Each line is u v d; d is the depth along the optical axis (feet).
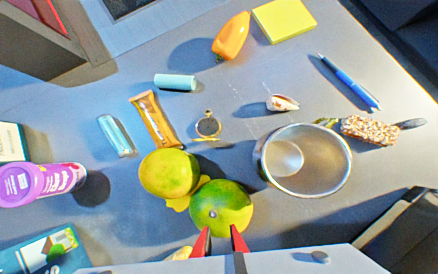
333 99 0.876
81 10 1.103
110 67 1.019
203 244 0.385
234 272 0.209
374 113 0.848
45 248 0.732
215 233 0.648
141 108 0.903
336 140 0.566
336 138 0.558
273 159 0.848
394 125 0.831
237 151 0.877
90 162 0.937
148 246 0.843
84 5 1.108
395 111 0.841
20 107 1.030
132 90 0.983
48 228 0.900
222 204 0.643
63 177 0.800
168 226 0.849
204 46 0.987
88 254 0.862
